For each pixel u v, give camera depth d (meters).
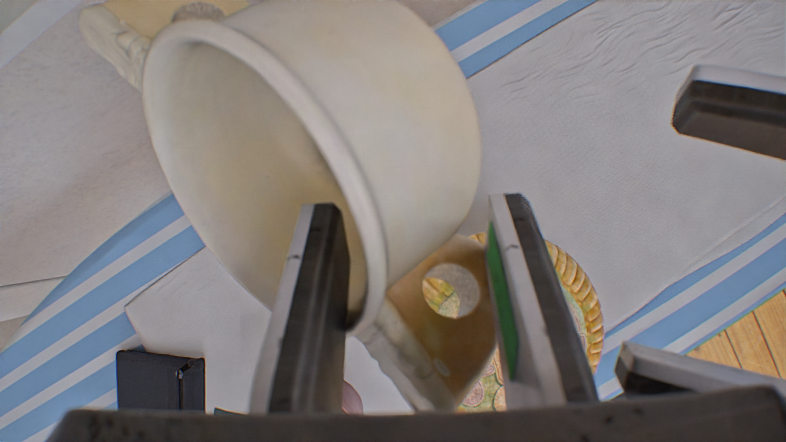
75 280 0.445
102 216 0.611
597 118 0.391
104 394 0.445
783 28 0.370
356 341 0.417
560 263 0.322
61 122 0.368
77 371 0.447
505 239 0.097
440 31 0.404
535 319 0.079
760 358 1.200
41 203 0.475
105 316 0.442
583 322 0.315
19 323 0.801
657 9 0.383
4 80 0.284
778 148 0.089
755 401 0.051
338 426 0.056
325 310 0.088
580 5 0.392
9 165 0.376
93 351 0.445
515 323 0.087
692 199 0.385
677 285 0.390
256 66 0.079
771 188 0.376
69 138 0.397
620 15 0.387
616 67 0.388
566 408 0.054
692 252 0.385
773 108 0.077
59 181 0.456
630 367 0.087
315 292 0.090
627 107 0.388
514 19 0.398
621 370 0.094
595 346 0.319
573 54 0.392
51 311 0.449
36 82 0.306
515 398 0.089
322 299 0.090
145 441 0.056
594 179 0.393
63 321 0.447
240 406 0.429
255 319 0.425
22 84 0.299
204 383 0.423
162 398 0.415
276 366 0.076
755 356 1.201
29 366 0.454
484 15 0.400
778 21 0.371
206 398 0.431
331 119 0.081
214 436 0.056
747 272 0.382
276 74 0.078
